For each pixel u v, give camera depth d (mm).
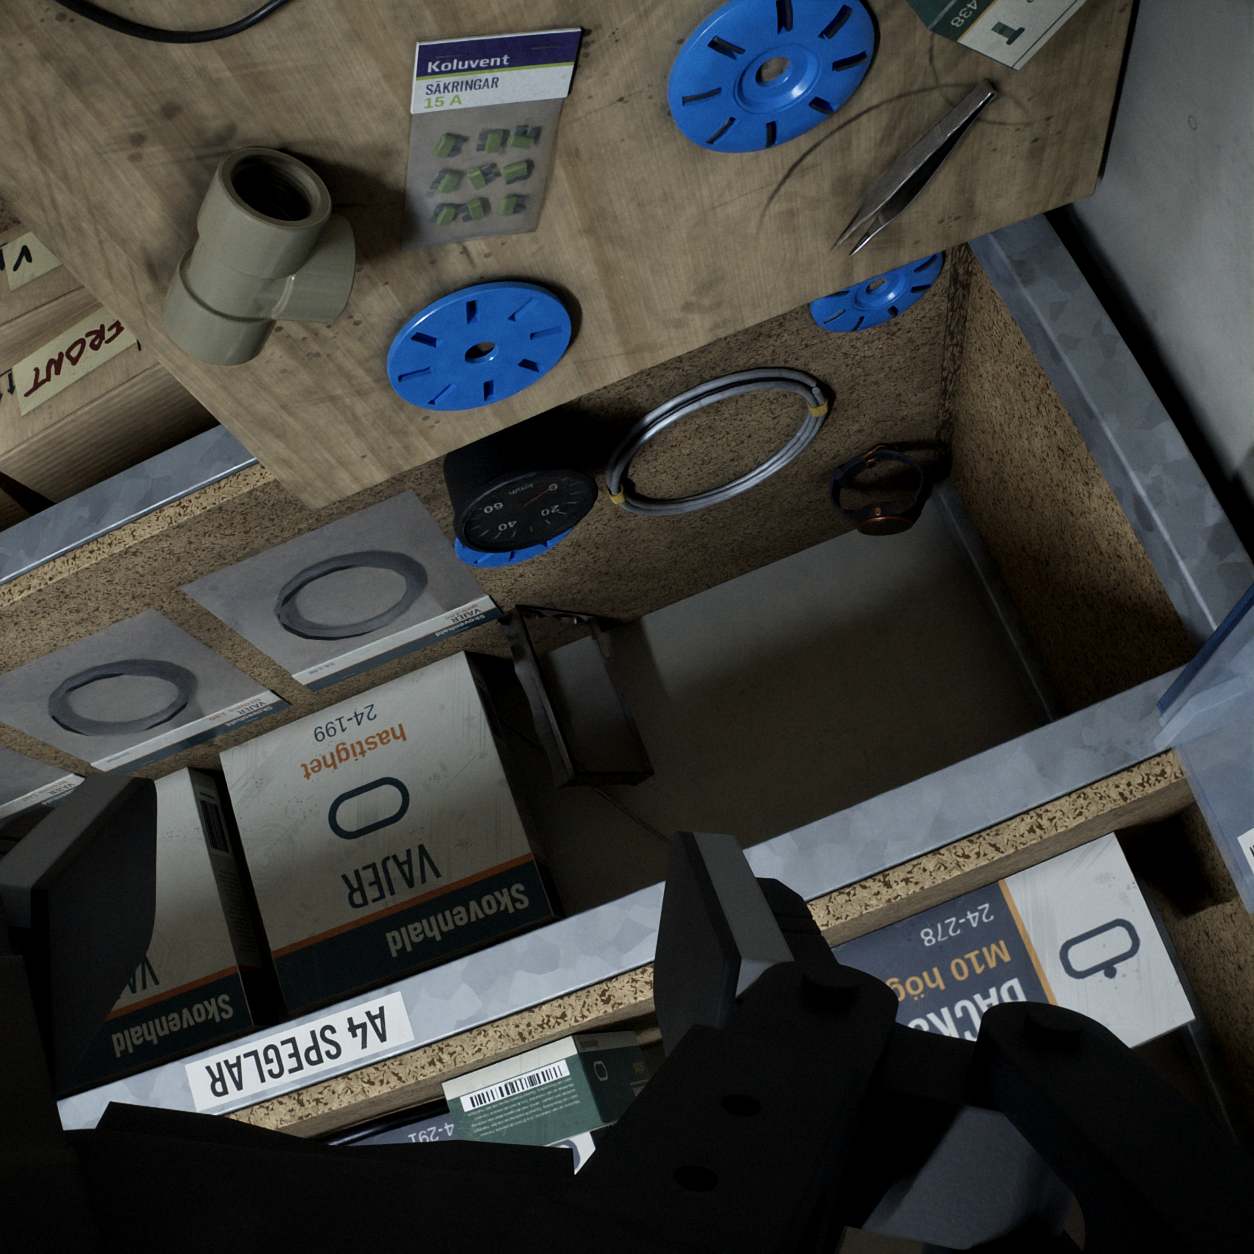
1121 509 706
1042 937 692
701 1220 63
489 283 548
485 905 1003
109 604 803
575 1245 57
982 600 1083
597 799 1121
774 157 538
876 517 959
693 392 808
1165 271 634
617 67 459
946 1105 97
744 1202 65
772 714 1112
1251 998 783
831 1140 73
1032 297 674
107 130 402
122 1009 1041
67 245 443
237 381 554
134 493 757
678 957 134
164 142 417
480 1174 75
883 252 633
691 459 902
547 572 991
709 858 136
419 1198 72
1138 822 723
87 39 365
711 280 609
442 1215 70
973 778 605
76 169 412
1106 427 644
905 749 1079
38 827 119
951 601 1110
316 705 1071
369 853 1035
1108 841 703
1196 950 875
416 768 1049
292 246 429
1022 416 818
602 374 653
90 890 119
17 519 994
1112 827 683
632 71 464
